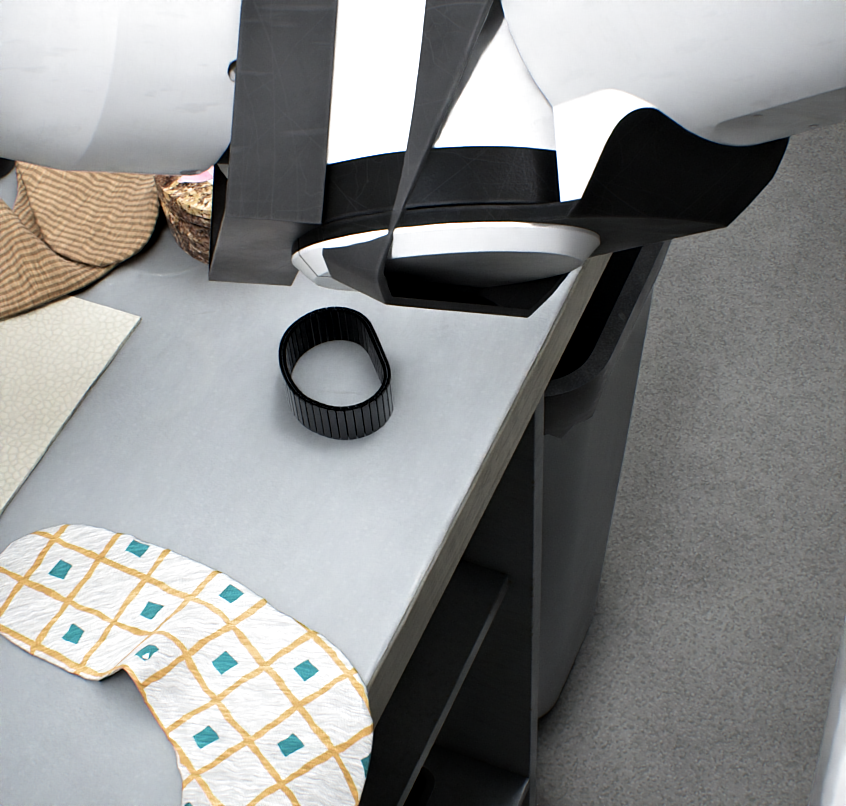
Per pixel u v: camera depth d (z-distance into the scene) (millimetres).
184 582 647
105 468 694
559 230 342
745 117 315
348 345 734
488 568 1120
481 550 1105
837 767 80
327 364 727
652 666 1589
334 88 341
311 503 674
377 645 624
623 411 1296
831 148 2110
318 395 715
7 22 314
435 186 332
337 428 689
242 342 740
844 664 107
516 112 337
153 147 349
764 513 1708
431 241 334
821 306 1911
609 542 1696
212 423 707
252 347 737
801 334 1882
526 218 335
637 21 304
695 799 1484
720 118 317
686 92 312
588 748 1531
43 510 680
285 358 702
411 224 332
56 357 738
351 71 339
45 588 649
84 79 326
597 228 350
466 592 1107
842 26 274
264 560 655
